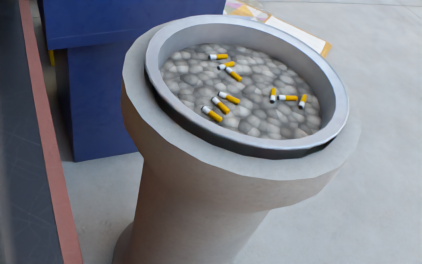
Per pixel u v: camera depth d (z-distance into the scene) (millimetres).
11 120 429
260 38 569
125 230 1053
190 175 437
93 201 1157
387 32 1951
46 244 333
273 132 464
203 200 482
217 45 587
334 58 1706
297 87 526
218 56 553
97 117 1102
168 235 665
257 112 485
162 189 594
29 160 392
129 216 1125
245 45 588
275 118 479
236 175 400
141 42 550
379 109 1474
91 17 779
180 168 441
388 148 1325
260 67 551
